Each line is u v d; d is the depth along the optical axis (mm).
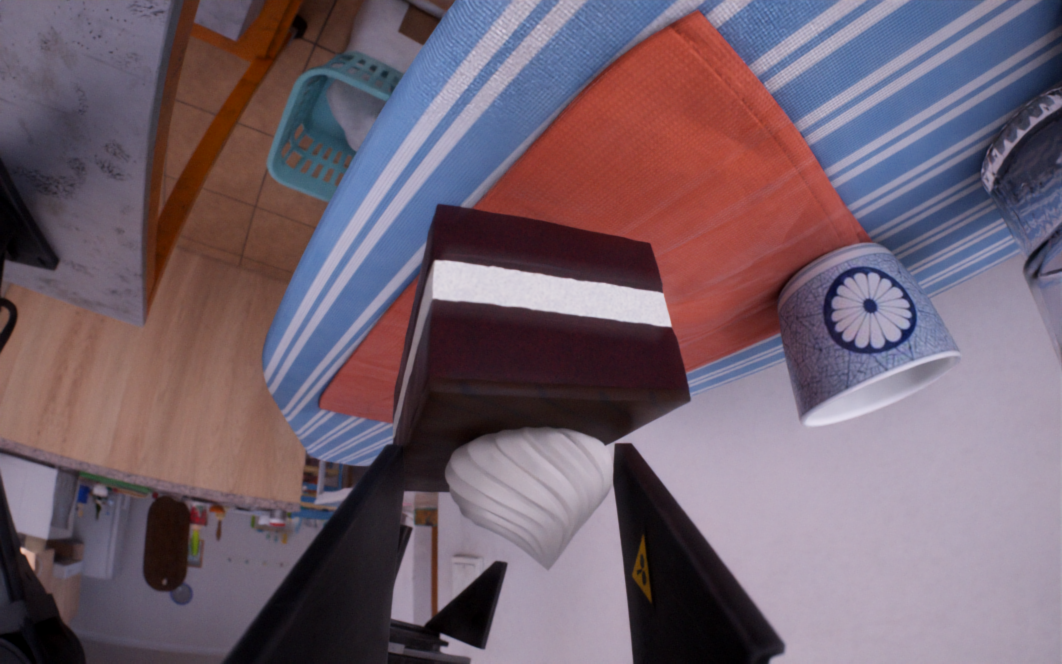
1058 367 145
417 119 117
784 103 107
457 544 624
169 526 1344
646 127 116
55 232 268
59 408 967
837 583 232
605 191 140
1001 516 156
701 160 126
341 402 330
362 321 221
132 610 3347
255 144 1073
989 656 126
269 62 665
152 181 268
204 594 3981
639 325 88
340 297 200
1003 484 161
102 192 242
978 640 137
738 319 222
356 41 702
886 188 133
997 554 149
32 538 896
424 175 136
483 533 582
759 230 156
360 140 706
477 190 143
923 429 218
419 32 842
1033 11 54
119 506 3132
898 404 238
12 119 165
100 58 155
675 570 62
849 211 144
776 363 297
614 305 88
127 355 1181
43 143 190
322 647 50
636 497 87
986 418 182
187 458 1201
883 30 79
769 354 280
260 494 1313
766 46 92
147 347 1237
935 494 198
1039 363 157
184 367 1304
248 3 483
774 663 243
